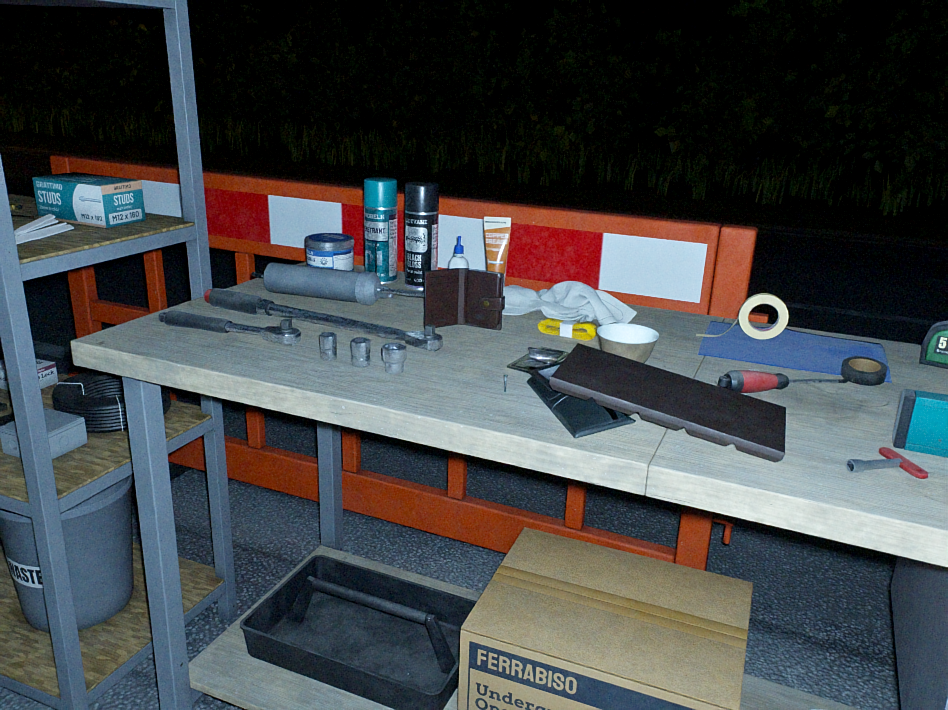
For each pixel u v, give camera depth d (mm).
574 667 1220
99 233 1511
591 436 973
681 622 1308
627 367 1058
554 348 1270
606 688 1210
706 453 940
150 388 1290
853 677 1870
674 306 1723
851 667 1901
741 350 1287
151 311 2356
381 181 1535
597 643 1254
